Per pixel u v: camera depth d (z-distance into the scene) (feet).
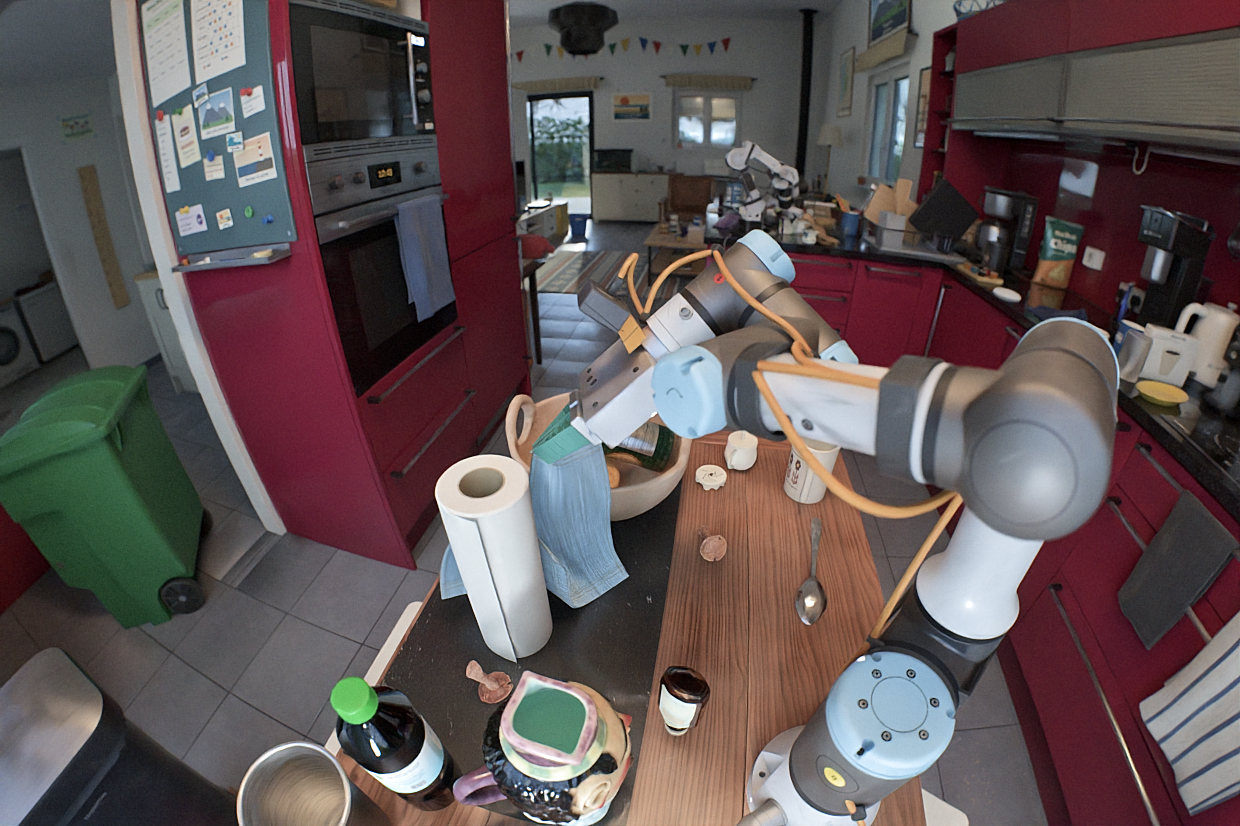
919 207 5.575
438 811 1.083
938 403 0.627
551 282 14.485
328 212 3.213
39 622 3.182
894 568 4.761
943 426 0.612
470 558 1.301
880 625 1.013
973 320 4.682
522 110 18.030
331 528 4.890
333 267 3.360
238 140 2.702
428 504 5.142
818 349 1.184
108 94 6.972
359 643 4.024
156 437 4.044
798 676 1.497
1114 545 2.249
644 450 2.254
